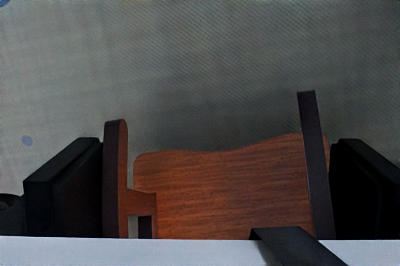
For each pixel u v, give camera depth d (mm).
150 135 155
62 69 150
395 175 84
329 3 128
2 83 156
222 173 135
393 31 128
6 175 172
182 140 154
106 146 116
